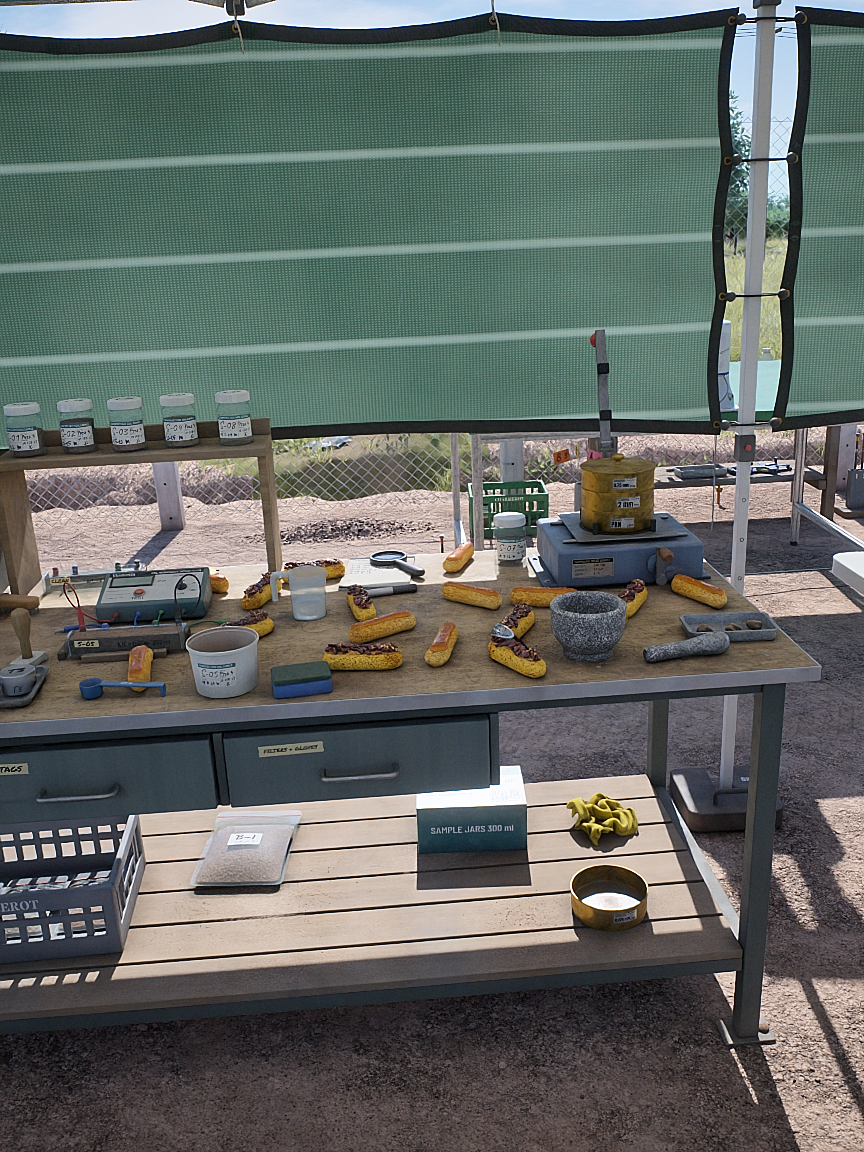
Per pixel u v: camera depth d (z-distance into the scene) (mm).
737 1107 1819
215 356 2254
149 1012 1849
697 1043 1967
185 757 1677
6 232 2145
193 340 2236
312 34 2093
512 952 1928
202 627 1972
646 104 2190
